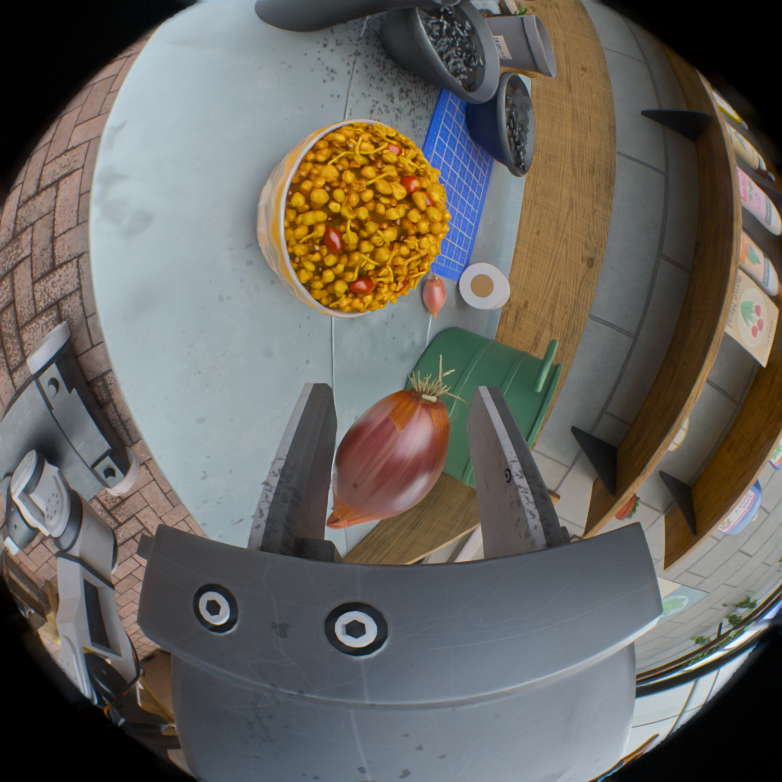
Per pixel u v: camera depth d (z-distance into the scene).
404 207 0.125
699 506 0.395
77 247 0.315
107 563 0.234
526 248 0.562
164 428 0.157
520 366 0.413
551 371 0.406
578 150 0.363
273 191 0.108
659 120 0.166
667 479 0.523
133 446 0.745
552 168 0.426
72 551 0.155
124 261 0.092
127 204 0.075
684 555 0.359
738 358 0.304
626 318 0.512
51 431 0.315
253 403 0.226
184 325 0.148
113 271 0.088
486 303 0.444
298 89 0.109
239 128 0.103
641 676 0.580
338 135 0.101
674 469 0.525
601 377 0.609
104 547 0.247
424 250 0.151
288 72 0.091
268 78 0.086
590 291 0.514
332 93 0.131
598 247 0.457
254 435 0.239
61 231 0.219
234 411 0.211
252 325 0.196
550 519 0.051
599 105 0.248
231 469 0.226
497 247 0.568
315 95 0.123
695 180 0.208
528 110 0.262
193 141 0.085
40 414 0.269
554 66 0.154
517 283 0.614
